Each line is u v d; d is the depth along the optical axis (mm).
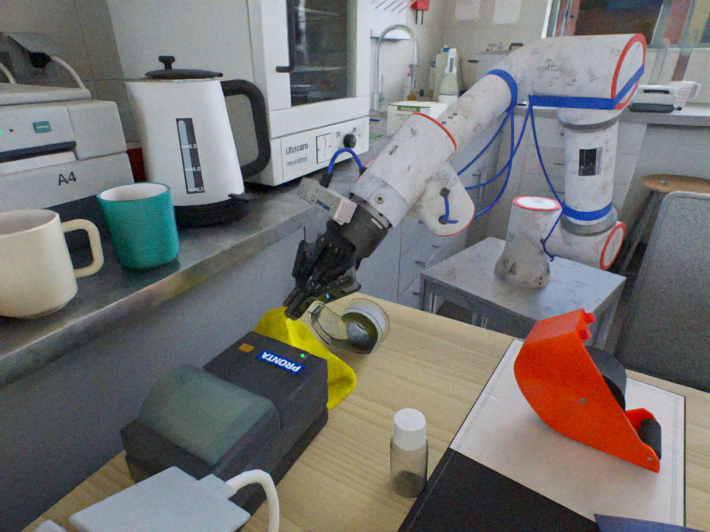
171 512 242
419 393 580
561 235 1033
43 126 519
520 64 800
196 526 236
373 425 531
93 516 228
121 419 559
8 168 505
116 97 1043
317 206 515
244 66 764
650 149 2457
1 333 418
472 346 673
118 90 1043
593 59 711
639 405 558
